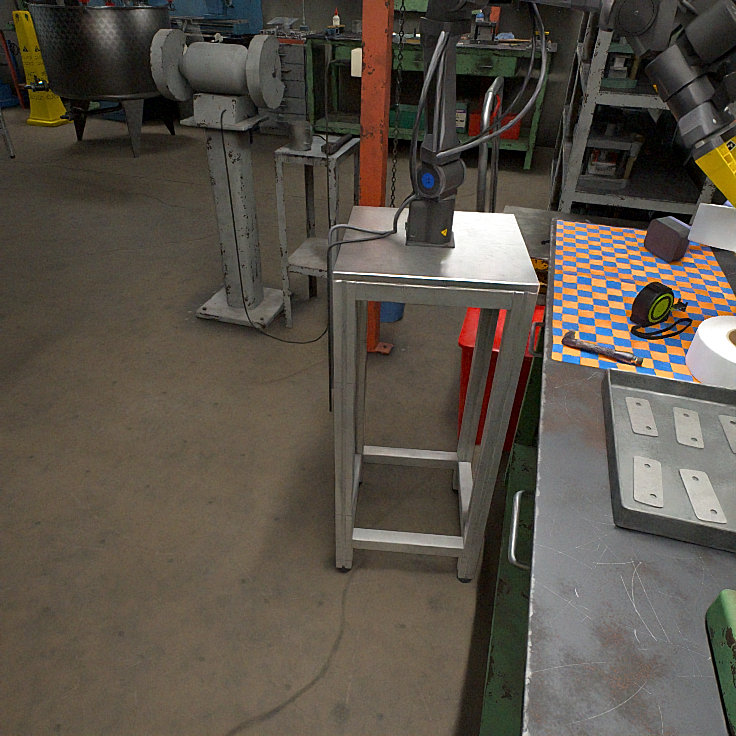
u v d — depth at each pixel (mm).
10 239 3162
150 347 2309
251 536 1555
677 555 554
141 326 2441
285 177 4258
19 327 2406
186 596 1401
